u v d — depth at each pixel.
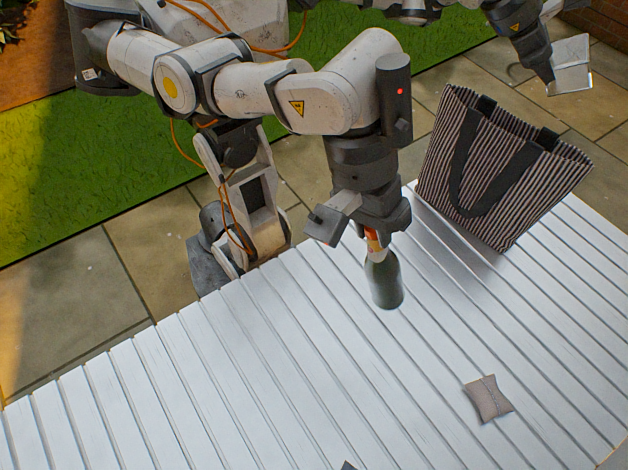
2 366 1.759
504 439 0.954
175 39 0.764
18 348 1.802
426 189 1.285
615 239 1.261
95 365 1.027
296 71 0.479
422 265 1.199
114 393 0.993
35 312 1.892
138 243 2.101
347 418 0.971
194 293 1.957
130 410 0.973
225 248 1.739
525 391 1.013
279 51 0.855
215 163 1.128
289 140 2.520
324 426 0.961
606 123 2.652
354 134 0.488
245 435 0.959
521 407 0.993
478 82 2.856
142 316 1.890
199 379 1.013
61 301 1.923
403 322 1.103
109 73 0.765
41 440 0.937
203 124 0.992
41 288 1.957
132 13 0.722
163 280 1.991
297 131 0.497
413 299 1.140
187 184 2.317
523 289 1.163
